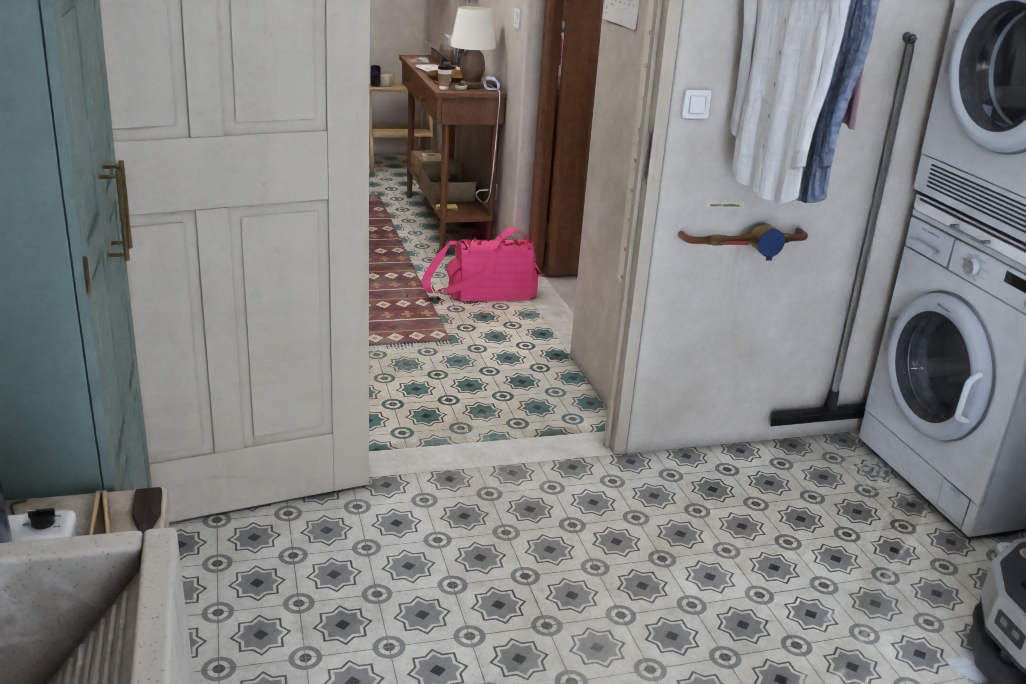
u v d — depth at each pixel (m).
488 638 2.412
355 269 2.658
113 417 1.902
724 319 3.118
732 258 3.027
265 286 2.569
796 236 2.972
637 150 2.860
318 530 2.765
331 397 2.799
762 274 3.082
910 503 3.073
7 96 1.496
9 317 1.645
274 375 2.688
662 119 2.765
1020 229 2.598
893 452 3.223
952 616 2.584
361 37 2.401
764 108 2.572
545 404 3.519
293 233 2.541
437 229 5.184
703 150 2.841
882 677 2.363
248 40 2.292
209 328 2.549
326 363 2.748
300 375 2.723
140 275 2.415
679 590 2.624
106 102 2.039
